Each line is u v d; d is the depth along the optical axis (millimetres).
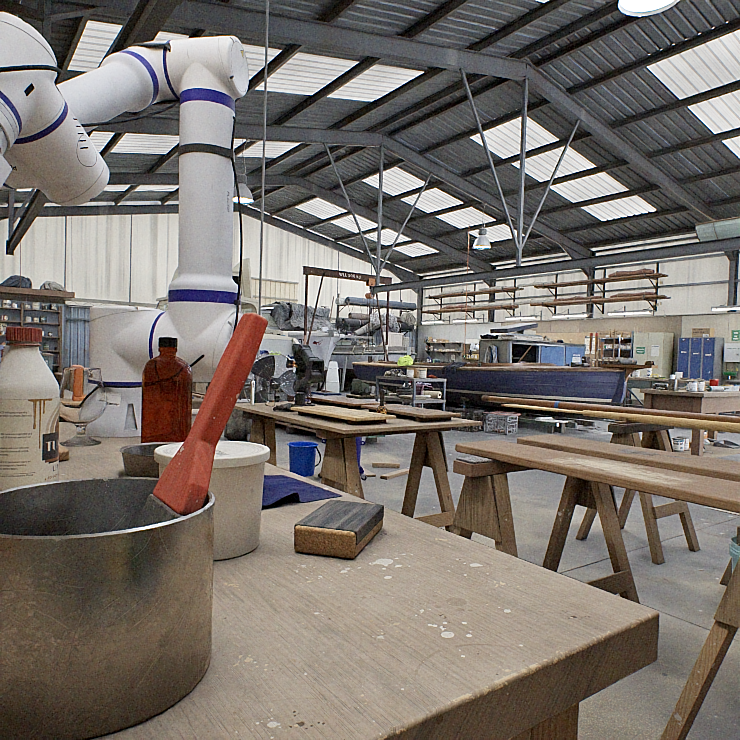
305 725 297
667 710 1766
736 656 2110
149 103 1233
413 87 10207
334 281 21981
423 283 11763
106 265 17303
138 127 9940
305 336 13473
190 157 1231
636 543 3409
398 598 457
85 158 824
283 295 20681
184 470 357
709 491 1409
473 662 364
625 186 13578
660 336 15348
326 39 7453
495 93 10945
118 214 17207
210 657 353
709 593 2690
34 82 723
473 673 351
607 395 8364
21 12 3058
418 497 4369
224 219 1261
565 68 9871
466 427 8814
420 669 354
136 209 17540
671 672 1986
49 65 733
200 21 6504
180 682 312
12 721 273
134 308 1284
